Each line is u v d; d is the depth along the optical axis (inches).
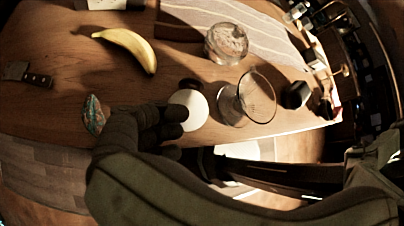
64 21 8.34
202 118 9.45
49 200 20.79
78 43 9.01
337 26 96.78
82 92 8.71
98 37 9.98
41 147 25.05
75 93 8.41
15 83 4.89
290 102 16.38
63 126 7.46
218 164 39.41
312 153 81.28
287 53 22.04
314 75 26.48
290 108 16.90
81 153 32.47
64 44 8.30
